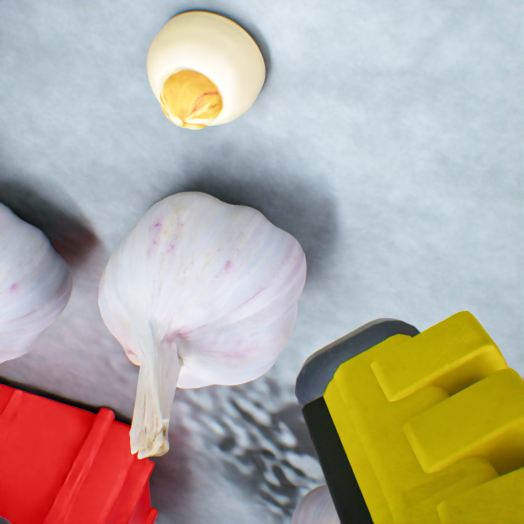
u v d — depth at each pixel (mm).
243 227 256
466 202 252
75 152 285
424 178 250
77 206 303
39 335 309
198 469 408
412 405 87
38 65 263
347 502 84
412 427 84
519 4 206
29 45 259
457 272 272
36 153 290
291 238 265
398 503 79
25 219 316
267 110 250
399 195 257
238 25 233
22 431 385
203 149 267
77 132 278
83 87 264
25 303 293
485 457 80
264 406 355
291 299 259
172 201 261
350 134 247
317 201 269
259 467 389
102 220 304
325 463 89
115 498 371
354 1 218
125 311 261
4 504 366
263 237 257
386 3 216
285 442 370
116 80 258
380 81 232
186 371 266
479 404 82
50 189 301
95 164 286
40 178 298
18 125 284
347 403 93
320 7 222
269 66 239
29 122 281
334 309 301
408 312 292
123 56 251
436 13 214
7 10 252
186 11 235
